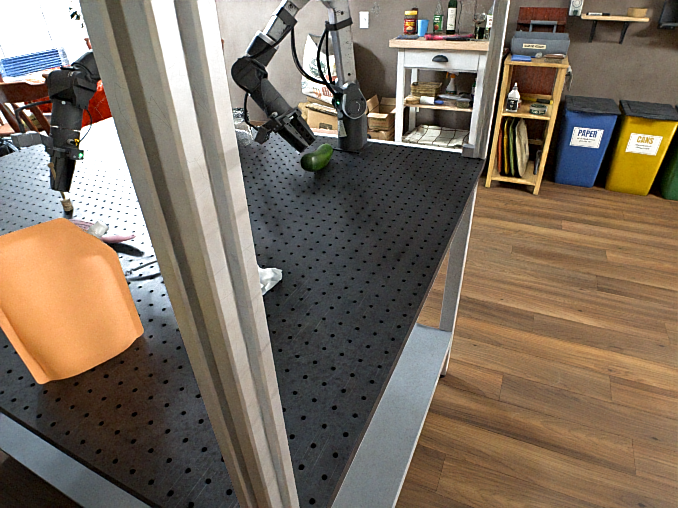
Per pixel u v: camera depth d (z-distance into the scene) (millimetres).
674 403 1370
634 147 2530
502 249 2191
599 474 1186
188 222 151
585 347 1601
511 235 2304
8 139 2641
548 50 2445
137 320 560
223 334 180
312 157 976
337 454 424
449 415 1378
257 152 1165
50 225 442
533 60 2392
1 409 481
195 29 130
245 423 215
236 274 184
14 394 492
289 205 887
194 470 410
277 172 1040
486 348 1619
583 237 2264
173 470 411
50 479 987
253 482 252
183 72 128
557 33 2463
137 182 152
